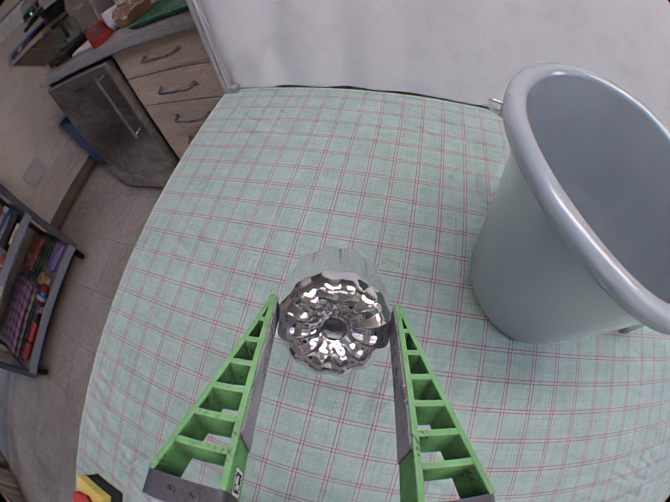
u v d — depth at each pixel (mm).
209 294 437
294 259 448
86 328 1187
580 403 302
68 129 1343
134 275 466
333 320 176
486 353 360
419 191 479
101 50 646
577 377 320
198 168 557
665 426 225
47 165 1318
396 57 524
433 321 388
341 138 547
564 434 287
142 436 342
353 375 369
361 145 535
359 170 509
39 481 743
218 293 436
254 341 152
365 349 172
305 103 607
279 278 438
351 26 480
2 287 783
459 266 418
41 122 1170
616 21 250
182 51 714
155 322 424
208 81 824
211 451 99
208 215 502
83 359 1113
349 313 172
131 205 1498
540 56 409
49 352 1136
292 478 313
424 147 520
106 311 1219
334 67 581
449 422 120
